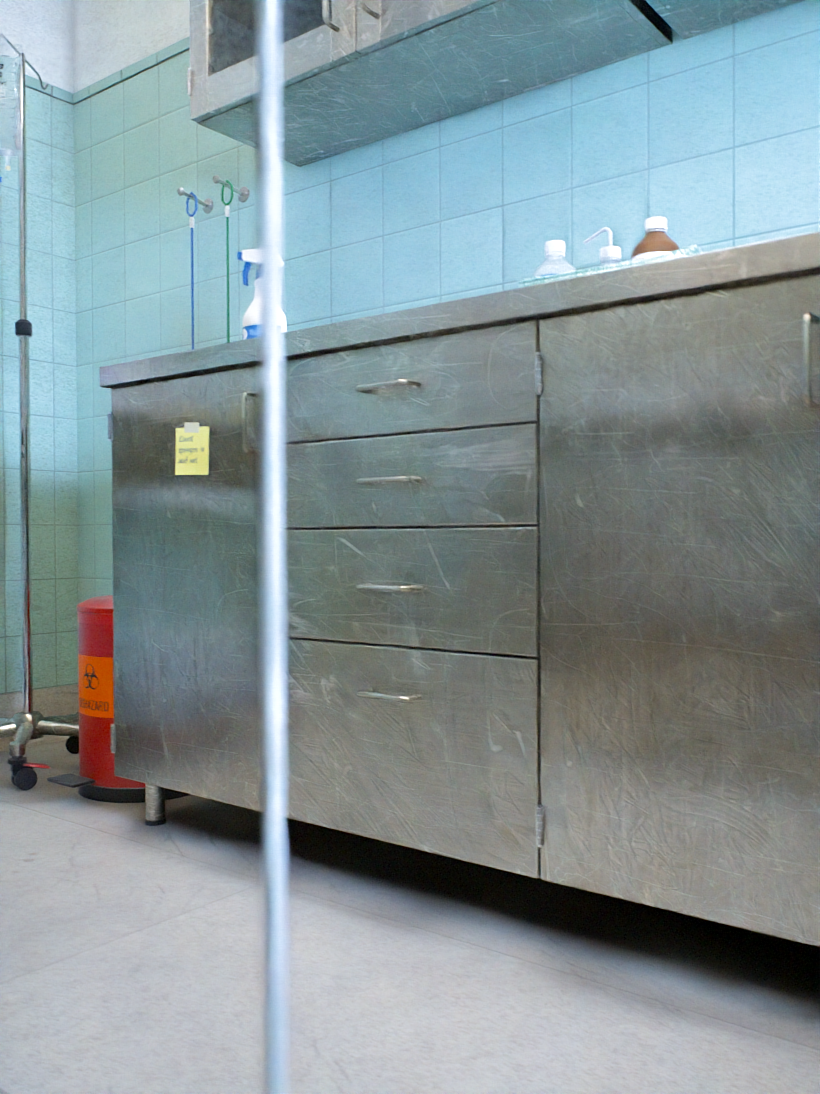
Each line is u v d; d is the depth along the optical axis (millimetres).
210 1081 1013
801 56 1555
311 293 2221
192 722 1758
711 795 1169
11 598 2642
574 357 1274
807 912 1103
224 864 1689
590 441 1262
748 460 1136
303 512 1580
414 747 1446
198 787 1751
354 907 1490
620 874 1244
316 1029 1119
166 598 1799
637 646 1225
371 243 2110
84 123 2753
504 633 1347
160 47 2541
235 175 2372
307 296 2229
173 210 2518
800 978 1243
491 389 1354
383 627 1480
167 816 1984
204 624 1734
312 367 1563
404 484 1451
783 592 1114
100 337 2720
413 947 1343
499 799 1355
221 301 2409
